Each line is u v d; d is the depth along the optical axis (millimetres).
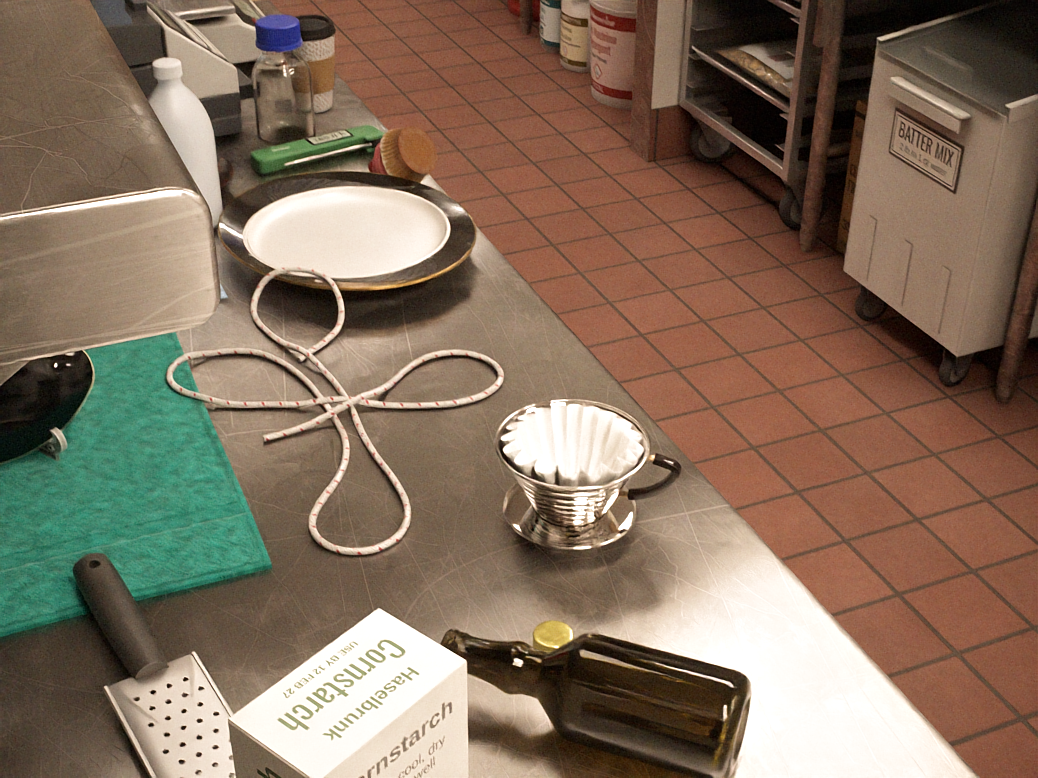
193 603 1013
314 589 1027
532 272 3309
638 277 3292
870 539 2493
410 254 1445
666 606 1014
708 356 3002
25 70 361
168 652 971
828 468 2669
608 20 4028
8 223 292
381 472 1146
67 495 1111
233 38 1874
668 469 1040
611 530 1064
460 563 1052
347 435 1190
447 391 1247
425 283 1411
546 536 1058
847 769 888
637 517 1099
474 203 3616
